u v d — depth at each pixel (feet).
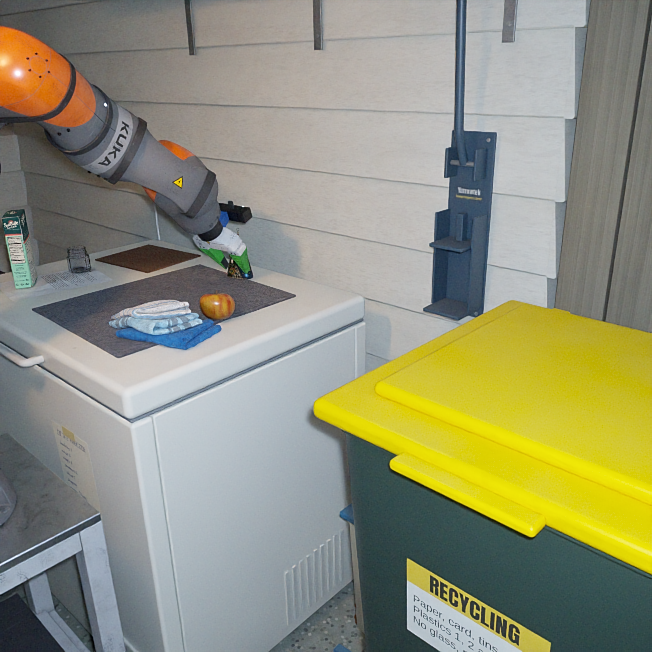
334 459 5.045
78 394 3.934
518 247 4.298
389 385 2.753
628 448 2.268
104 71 7.054
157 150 4.005
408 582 2.844
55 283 5.243
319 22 4.814
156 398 3.626
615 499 2.111
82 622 5.239
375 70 4.676
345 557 5.512
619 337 3.177
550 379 2.771
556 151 3.959
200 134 6.229
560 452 2.260
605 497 2.121
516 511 2.125
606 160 3.739
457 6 3.799
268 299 4.745
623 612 2.104
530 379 2.775
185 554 4.090
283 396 4.420
